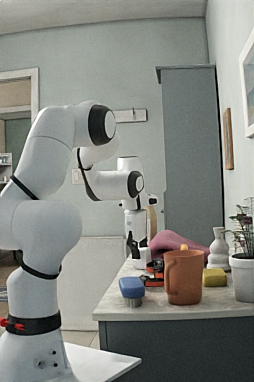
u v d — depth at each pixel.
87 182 1.487
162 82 2.950
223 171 2.908
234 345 1.093
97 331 3.447
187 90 2.935
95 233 3.571
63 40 3.545
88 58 3.528
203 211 2.952
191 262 1.138
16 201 0.963
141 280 1.333
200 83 2.923
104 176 1.506
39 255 0.912
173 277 1.152
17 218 0.925
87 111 1.123
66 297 3.500
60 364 0.948
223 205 2.999
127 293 1.143
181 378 1.111
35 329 0.921
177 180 2.963
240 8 1.664
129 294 1.142
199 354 1.104
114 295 1.289
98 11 3.242
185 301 1.146
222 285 1.325
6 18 3.205
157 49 3.467
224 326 1.094
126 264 1.765
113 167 3.537
